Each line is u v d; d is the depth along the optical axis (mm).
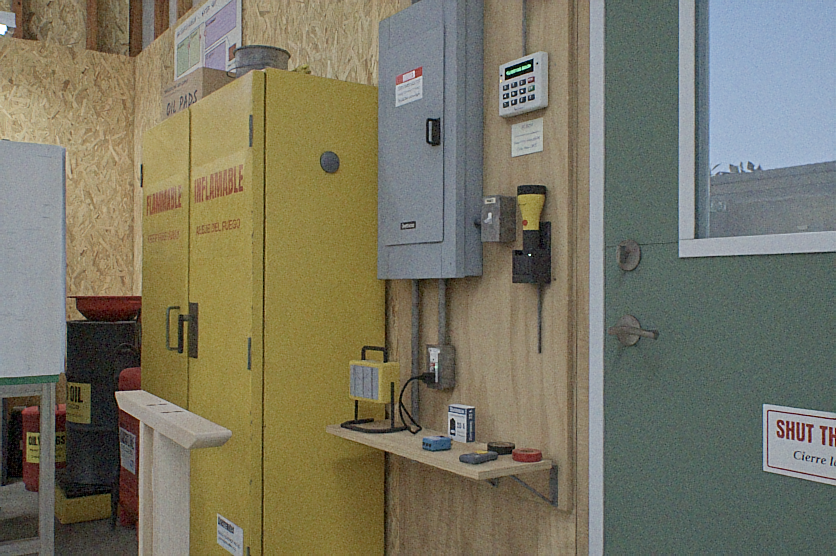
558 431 1838
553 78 1863
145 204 3075
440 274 2061
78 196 4714
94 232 4763
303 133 2302
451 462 1771
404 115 2199
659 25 1638
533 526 1931
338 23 2765
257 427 2221
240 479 2265
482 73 2071
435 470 2267
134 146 4892
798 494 1384
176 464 1947
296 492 2282
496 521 2045
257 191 2226
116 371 3637
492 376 2034
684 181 1578
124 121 4865
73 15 4839
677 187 1598
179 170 2741
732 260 1494
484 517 2085
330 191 2351
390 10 2488
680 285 1589
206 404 2499
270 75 2246
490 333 2043
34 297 2524
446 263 2040
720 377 1513
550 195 1868
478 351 2082
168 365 2819
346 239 2380
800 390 1383
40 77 4602
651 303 1648
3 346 2471
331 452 2347
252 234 2217
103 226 4792
